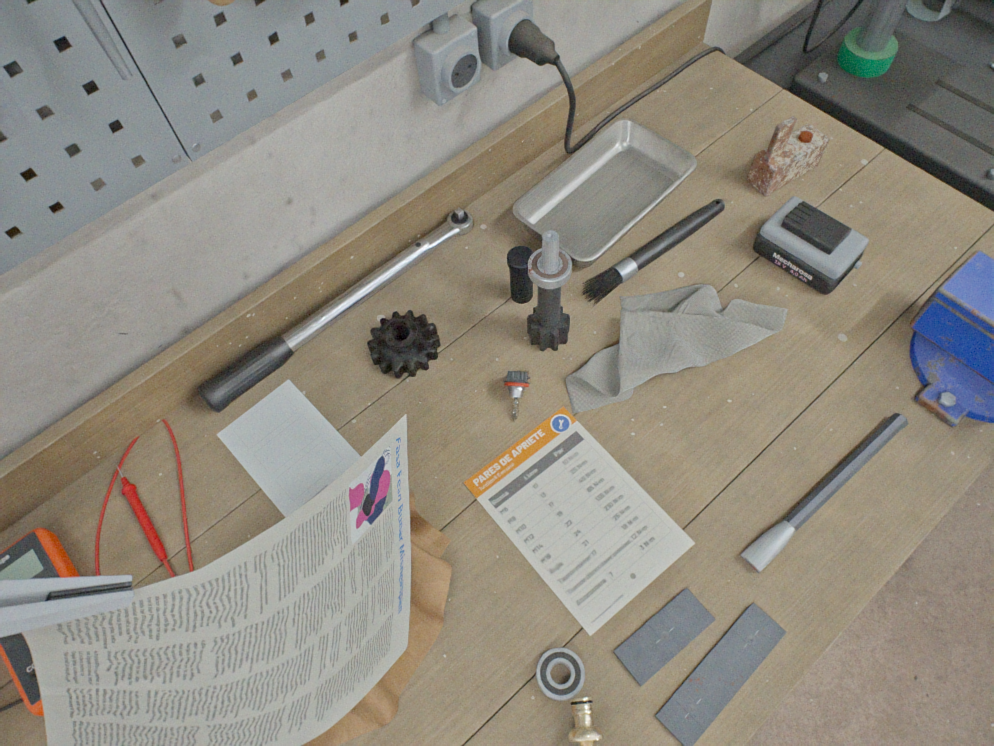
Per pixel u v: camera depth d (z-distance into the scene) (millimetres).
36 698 689
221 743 460
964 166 1086
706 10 1102
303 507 405
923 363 839
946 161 1093
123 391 803
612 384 850
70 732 429
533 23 834
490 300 934
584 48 1025
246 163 761
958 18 1301
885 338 875
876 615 1568
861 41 1167
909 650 1531
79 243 691
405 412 861
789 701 1496
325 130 804
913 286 909
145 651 369
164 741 445
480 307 929
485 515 794
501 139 965
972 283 784
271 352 872
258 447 848
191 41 588
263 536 376
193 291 827
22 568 753
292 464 835
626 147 1044
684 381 861
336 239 894
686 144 1049
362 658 528
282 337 887
